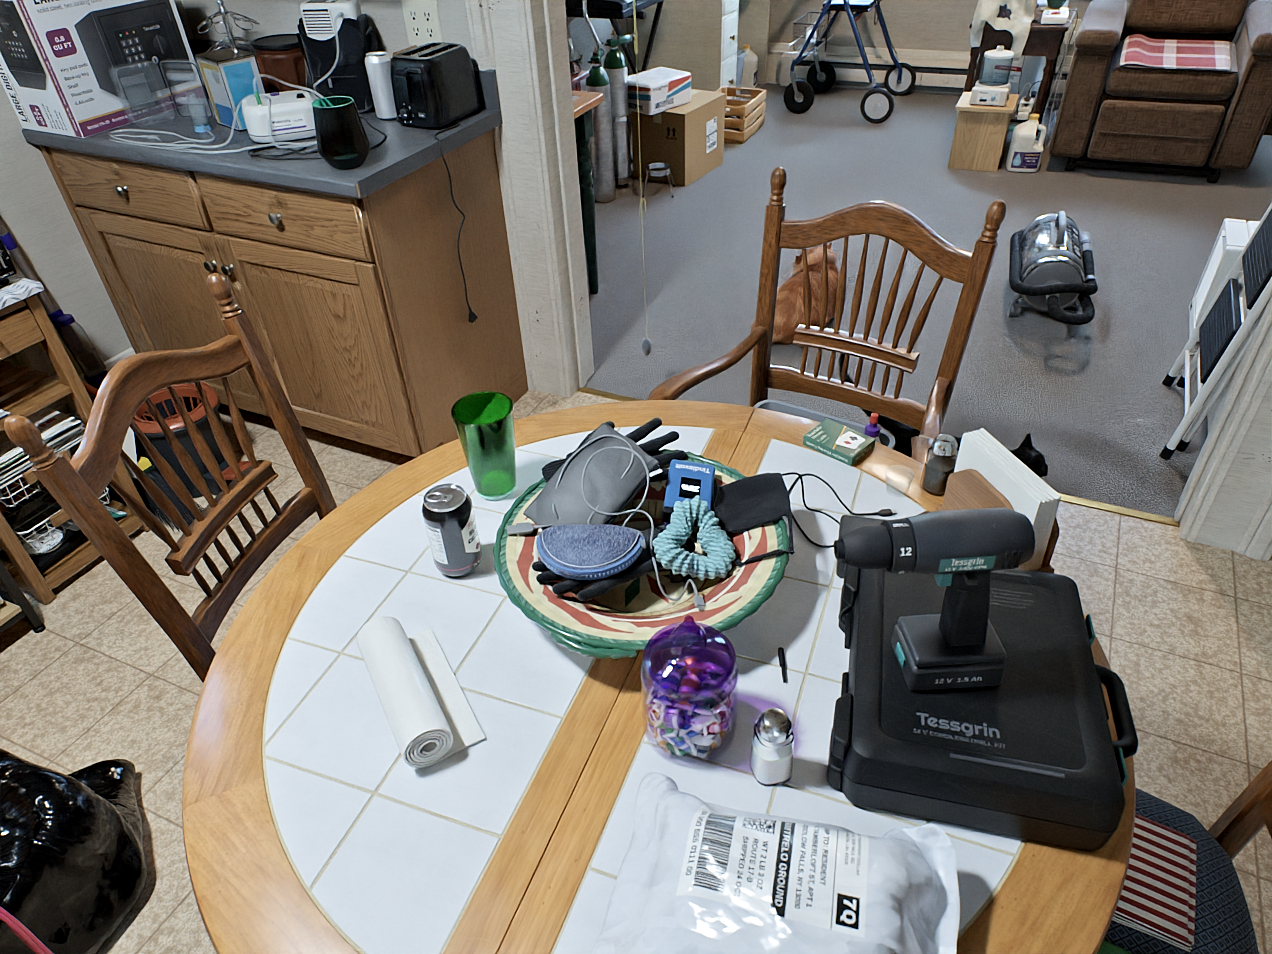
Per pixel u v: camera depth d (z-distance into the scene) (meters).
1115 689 0.954
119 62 2.370
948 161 4.592
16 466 2.135
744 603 1.039
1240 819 1.133
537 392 2.987
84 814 1.523
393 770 0.959
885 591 1.022
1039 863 0.850
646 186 4.505
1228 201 3.993
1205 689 1.920
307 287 2.315
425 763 0.954
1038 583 1.020
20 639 2.183
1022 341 3.115
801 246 1.768
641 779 0.936
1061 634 0.961
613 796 0.922
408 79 2.234
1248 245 2.532
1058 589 1.010
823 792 0.916
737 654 1.066
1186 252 3.610
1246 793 1.131
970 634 0.881
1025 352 3.055
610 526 1.117
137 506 1.293
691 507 1.133
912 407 1.774
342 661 1.084
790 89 5.301
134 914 1.630
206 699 1.047
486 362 2.720
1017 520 0.803
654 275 3.677
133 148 2.267
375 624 1.052
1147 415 2.728
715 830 0.786
